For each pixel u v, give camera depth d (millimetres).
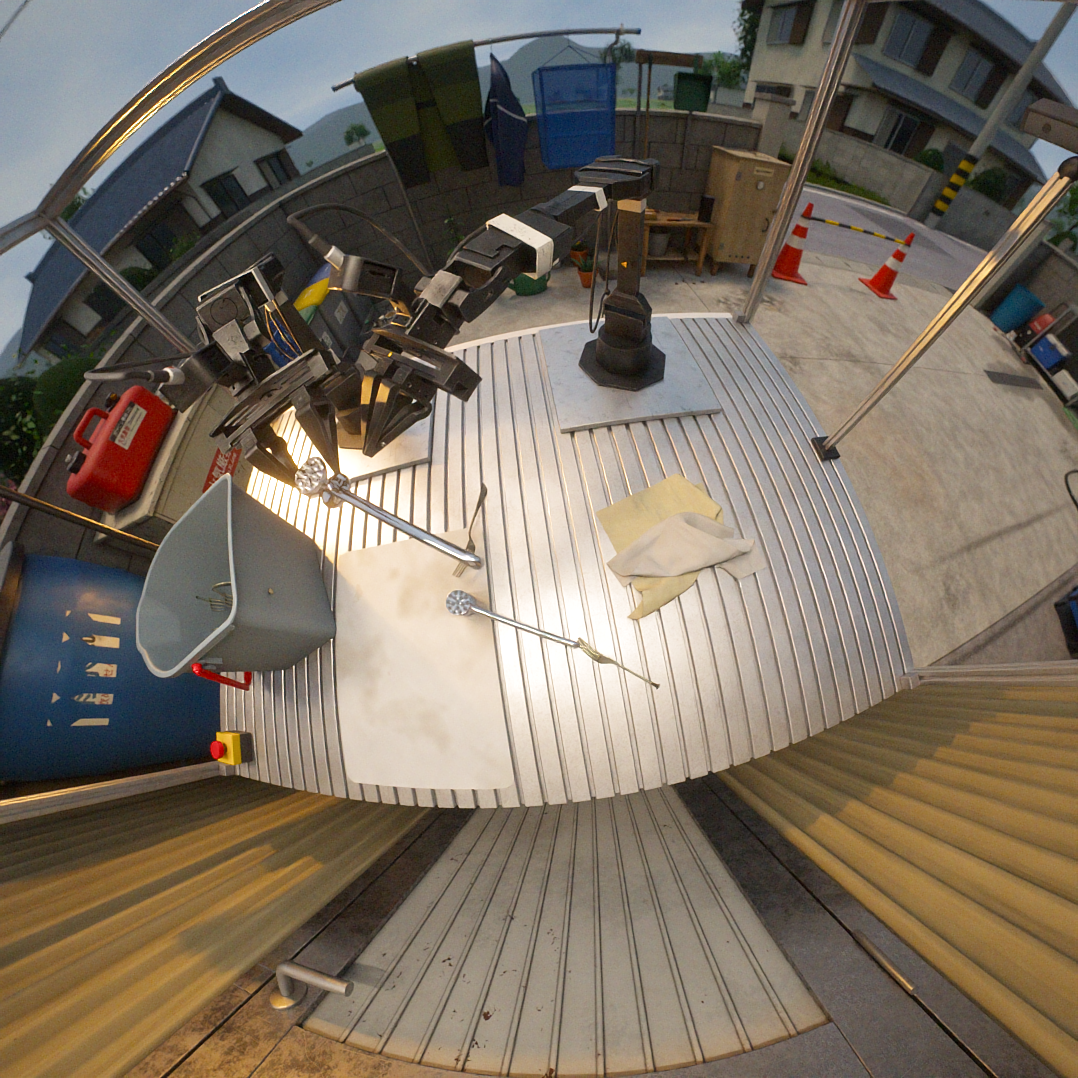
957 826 202
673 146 1363
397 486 666
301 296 1500
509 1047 118
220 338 170
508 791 436
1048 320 1325
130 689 354
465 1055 107
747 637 492
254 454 228
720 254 1868
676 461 635
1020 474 1206
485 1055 109
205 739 536
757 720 440
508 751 459
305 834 522
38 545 342
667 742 446
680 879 369
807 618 488
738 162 1199
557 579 571
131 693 353
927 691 648
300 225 117
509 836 609
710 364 725
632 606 543
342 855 451
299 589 490
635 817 632
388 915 304
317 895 322
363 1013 134
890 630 453
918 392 1530
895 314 1902
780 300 1924
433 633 538
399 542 607
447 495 651
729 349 735
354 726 483
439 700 496
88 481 384
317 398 246
